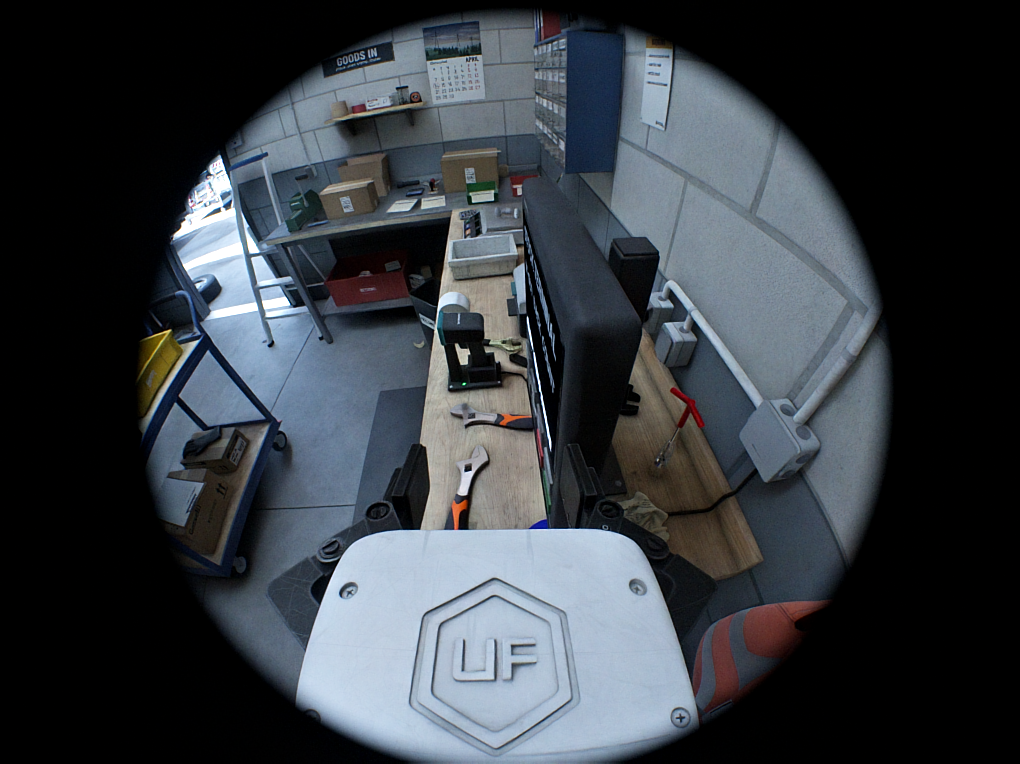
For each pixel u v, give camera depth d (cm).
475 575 9.1
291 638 120.5
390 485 15.1
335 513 159.1
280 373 232.6
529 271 44.9
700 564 55.5
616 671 7.0
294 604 9.9
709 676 50.5
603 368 23.2
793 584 42.6
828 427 37.0
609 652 7.4
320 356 242.4
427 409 83.3
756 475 51.7
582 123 87.7
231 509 139.9
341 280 229.8
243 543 148.4
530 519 63.3
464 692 6.5
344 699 6.1
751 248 47.6
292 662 113.9
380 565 9.3
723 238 53.9
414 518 14.6
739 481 56.4
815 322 37.7
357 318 272.9
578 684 6.7
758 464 45.3
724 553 56.2
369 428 194.2
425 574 9.1
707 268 60.0
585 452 31.2
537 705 6.3
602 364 22.9
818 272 36.0
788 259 40.6
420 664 7.0
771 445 42.4
